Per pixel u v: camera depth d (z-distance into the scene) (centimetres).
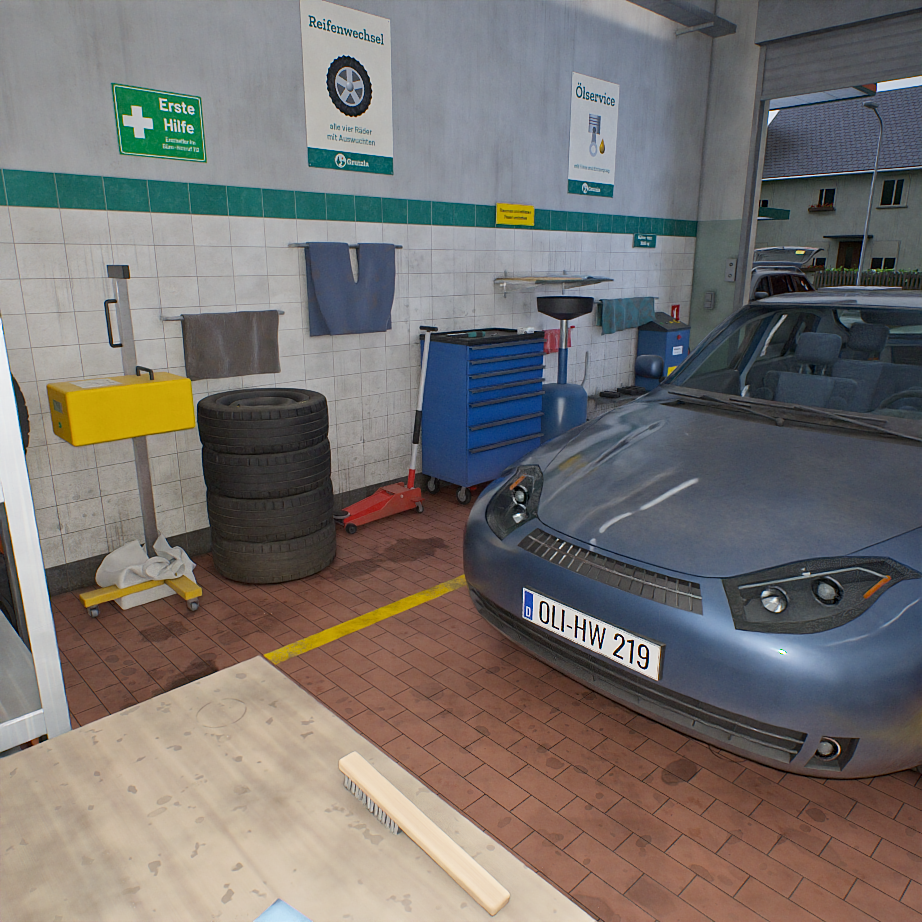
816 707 183.7
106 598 327.2
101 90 319.9
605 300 594.7
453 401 458.6
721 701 196.3
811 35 578.1
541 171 524.3
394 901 79.0
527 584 240.0
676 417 313.9
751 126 632.2
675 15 564.5
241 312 377.5
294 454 350.1
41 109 305.9
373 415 461.5
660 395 352.2
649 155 611.4
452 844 83.4
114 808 92.3
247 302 386.8
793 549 207.7
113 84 322.4
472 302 501.8
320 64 388.7
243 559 356.7
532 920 76.8
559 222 547.9
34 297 317.4
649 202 625.1
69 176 317.3
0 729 105.8
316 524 367.6
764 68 608.7
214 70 351.6
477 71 464.6
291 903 78.7
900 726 186.0
